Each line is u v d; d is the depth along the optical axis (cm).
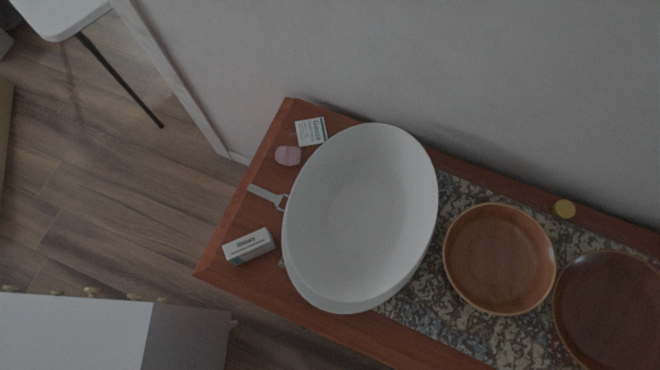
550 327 83.8
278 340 161.7
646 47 53.6
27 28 209.5
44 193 181.7
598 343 81.5
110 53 204.2
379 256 85.8
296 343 161.3
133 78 199.6
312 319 86.0
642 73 57.4
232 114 137.3
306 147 97.1
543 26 57.1
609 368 79.0
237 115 136.2
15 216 178.5
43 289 168.7
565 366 81.3
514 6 56.1
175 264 171.4
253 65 100.9
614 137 71.6
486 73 70.1
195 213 178.2
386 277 80.8
